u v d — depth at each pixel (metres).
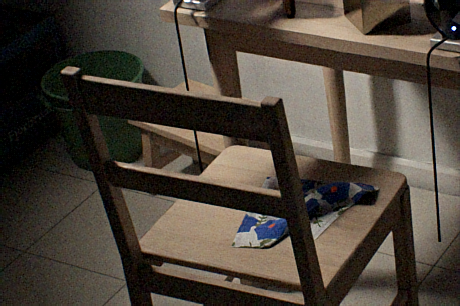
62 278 3.263
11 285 3.259
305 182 2.673
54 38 3.807
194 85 3.543
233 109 2.142
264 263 2.453
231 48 2.782
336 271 2.409
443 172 3.379
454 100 3.268
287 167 2.162
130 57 3.719
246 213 2.599
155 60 3.724
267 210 2.257
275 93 3.556
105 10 3.727
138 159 3.714
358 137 3.483
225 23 2.680
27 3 3.875
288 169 2.165
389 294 3.076
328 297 2.393
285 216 2.239
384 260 3.191
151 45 3.703
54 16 3.844
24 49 3.980
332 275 2.400
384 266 3.171
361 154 3.491
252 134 2.159
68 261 3.322
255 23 2.647
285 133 2.133
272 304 2.405
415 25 2.567
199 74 3.664
